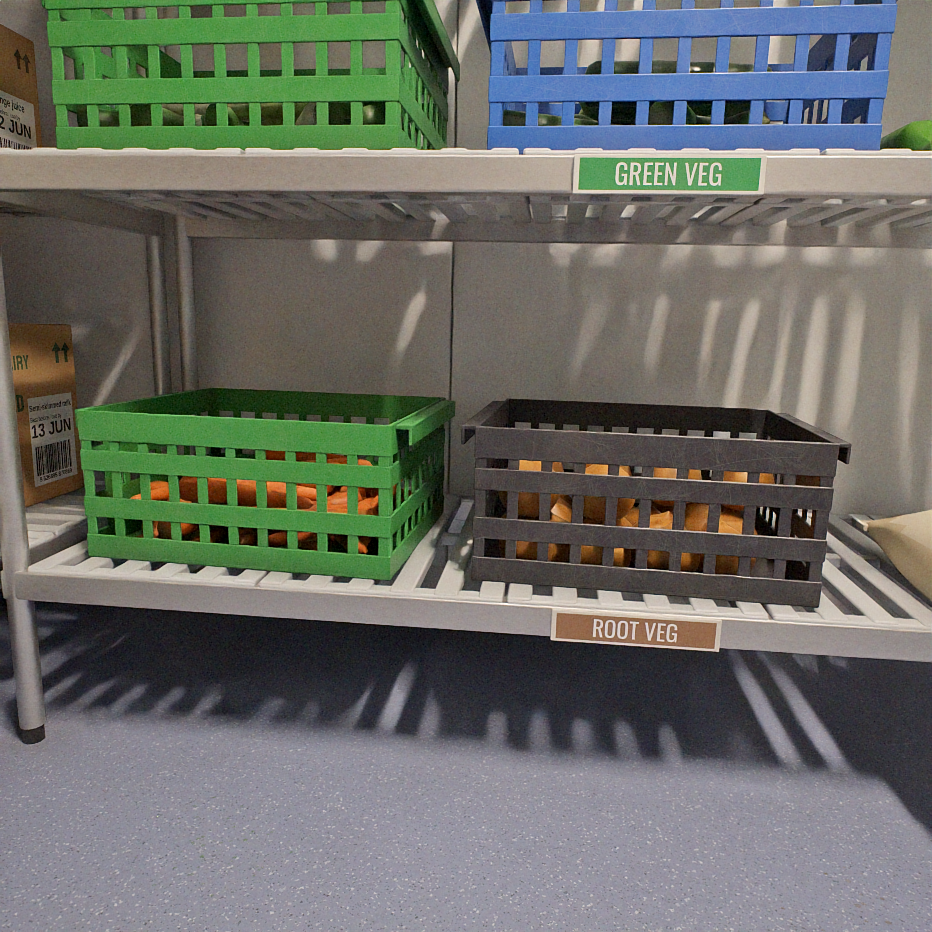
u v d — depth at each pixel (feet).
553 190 2.245
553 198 2.919
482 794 2.611
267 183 2.334
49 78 3.935
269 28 2.353
